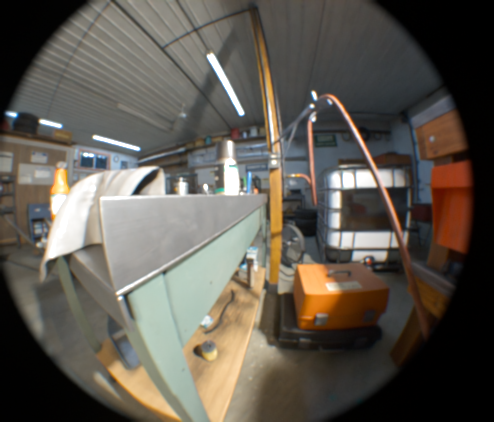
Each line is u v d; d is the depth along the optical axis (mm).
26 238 464
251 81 2721
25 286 535
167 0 863
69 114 2454
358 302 446
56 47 788
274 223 1087
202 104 3584
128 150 6432
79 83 1701
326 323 491
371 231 1045
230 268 311
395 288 709
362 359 339
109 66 1648
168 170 6566
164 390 79
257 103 3617
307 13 1038
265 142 4997
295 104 3526
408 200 843
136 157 7362
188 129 5109
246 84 2829
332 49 1547
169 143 6342
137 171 106
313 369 385
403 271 817
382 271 997
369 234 1055
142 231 79
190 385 101
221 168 350
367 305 427
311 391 283
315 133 4347
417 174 2395
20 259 847
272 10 1084
